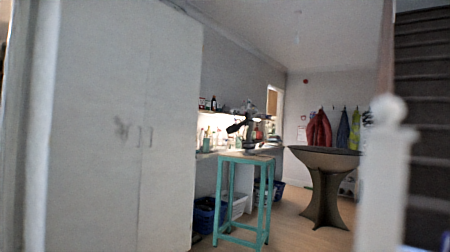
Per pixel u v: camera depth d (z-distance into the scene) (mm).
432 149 1355
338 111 4161
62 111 1140
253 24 2740
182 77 1810
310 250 2112
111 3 1315
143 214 1567
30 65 1360
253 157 2011
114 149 1377
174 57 1732
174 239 1818
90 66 1240
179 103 1793
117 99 1378
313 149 2647
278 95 4815
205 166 2788
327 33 2832
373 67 3852
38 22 1346
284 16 2484
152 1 1544
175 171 1796
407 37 2303
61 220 1154
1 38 3825
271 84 4211
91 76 1247
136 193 1515
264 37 3117
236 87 3272
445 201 1135
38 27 1337
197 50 1936
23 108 1342
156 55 1596
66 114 1155
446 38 2111
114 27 1338
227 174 3191
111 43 1329
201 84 2657
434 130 1344
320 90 4376
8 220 1284
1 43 3897
